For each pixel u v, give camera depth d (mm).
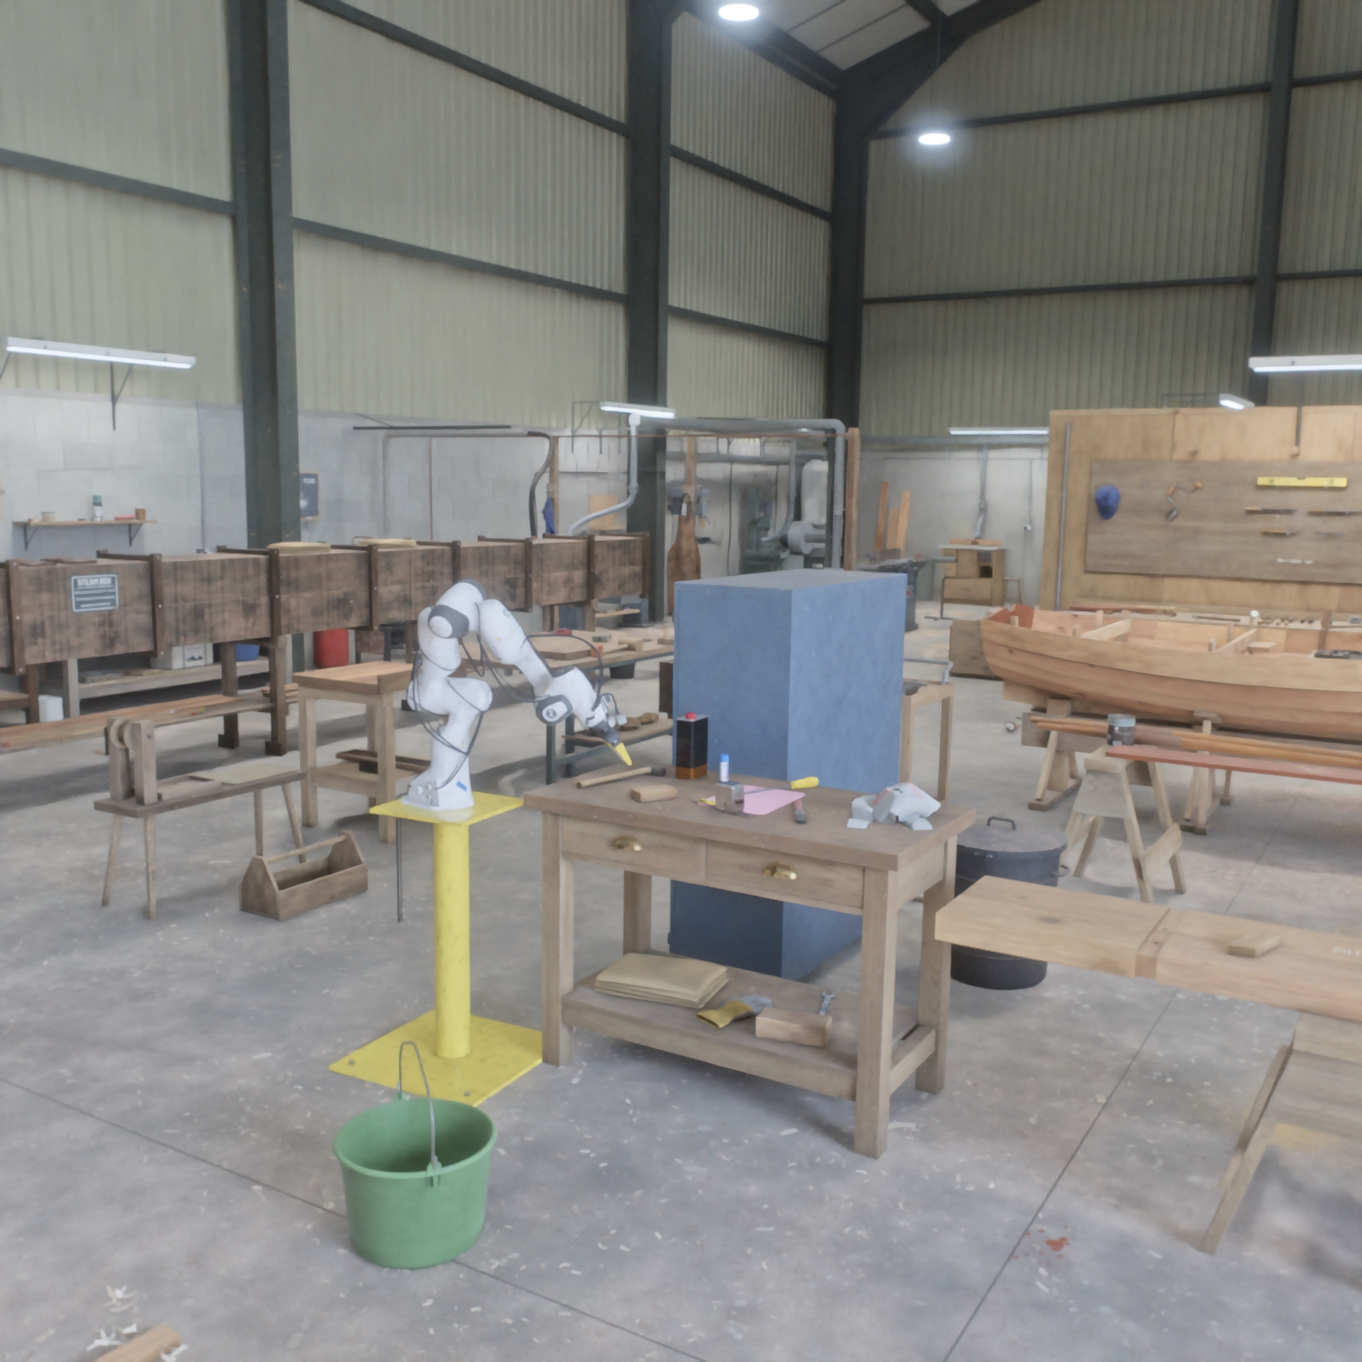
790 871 3577
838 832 3584
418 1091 3887
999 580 20472
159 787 5630
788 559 20566
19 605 6944
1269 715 6660
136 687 10188
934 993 3905
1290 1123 2995
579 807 3877
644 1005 3999
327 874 5905
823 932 4773
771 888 3629
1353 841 6907
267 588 8403
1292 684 6435
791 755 4411
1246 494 9748
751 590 4383
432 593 9736
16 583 6919
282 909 5394
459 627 3704
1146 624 8076
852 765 4863
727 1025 3862
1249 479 9726
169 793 5470
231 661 8729
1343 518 9442
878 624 4954
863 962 3508
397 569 9398
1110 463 10215
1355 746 6864
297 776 6012
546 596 10934
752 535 19385
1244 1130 3189
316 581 8753
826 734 4639
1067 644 7062
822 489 20675
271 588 8407
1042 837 4789
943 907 3496
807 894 3574
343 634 12139
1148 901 5448
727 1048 3776
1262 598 9795
